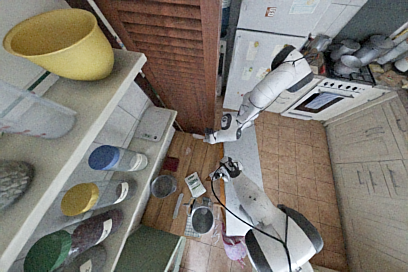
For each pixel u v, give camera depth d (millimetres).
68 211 288
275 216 289
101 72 253
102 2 307
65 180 210
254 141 1027
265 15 819
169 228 785
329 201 1552
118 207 455
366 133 1364
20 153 213
